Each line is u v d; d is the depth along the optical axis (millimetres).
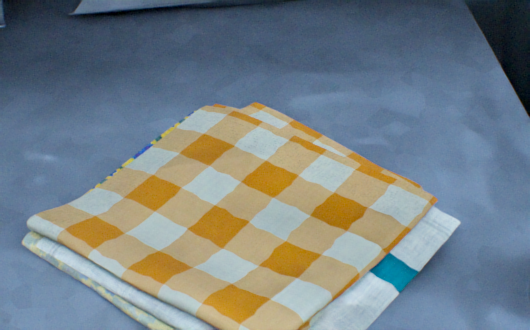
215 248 410
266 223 423
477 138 493
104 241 404
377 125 502
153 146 478
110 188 448
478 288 407
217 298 370
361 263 398
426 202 433
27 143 490
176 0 594
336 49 562
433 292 405
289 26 584
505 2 1075
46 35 576
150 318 384
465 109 513
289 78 537
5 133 497
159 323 382
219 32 578
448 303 400
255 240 414
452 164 475
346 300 392
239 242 413
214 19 591
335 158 460
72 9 602
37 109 514
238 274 393
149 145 486
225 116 491
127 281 385
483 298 402
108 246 401
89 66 548
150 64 549
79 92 527
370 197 436
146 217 426
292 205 432
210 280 384
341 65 548
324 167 454
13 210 448
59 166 474
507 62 911
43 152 484
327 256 402
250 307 366
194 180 447
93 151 484
